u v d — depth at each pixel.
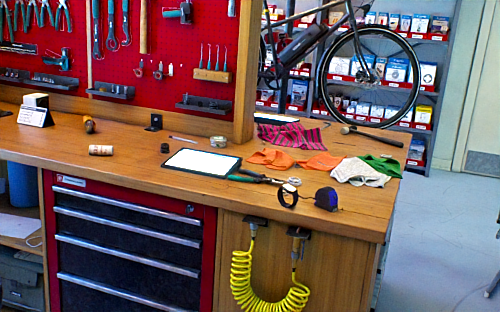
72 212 1.779
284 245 1.523
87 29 2.257
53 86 2.320
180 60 2.136
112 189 1.706
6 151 1.805
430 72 4.427
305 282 1.530
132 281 1.793
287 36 3.479
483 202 4.115
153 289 1.768
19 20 2.384
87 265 1.851
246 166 1.839
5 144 1.869
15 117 2.260
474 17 4.488
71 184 1.765
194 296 1.711
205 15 2.043
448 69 4.349
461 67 4.633
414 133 4.939
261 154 1.969
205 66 2.102
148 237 1.715
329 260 1.482
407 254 3.114
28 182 2.260
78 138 2.018
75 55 2.322
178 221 1.652
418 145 4.825
